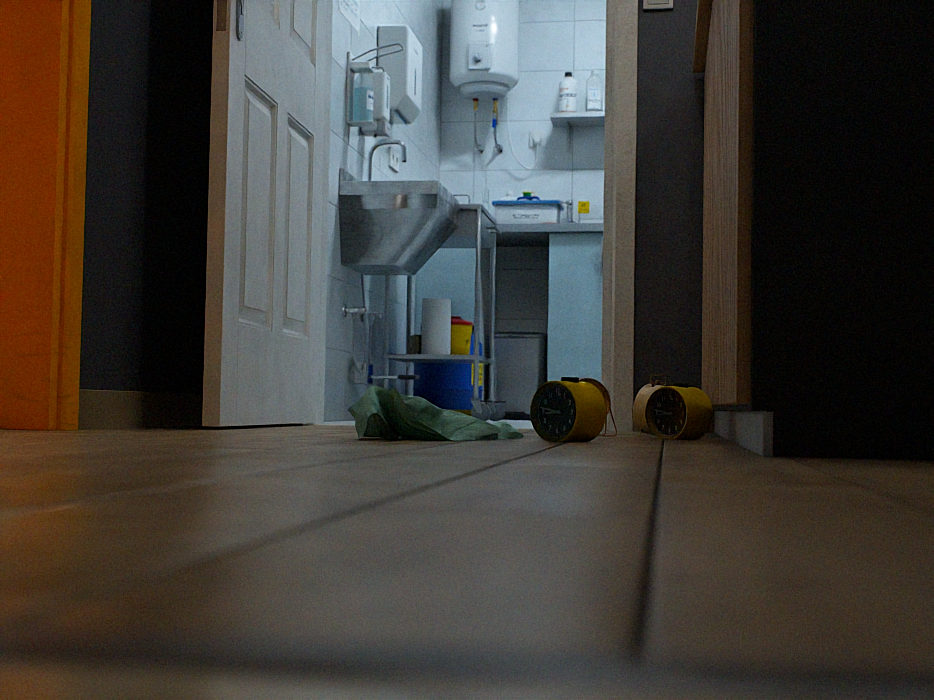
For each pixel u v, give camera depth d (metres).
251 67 2.852
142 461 1.222
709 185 2.858
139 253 2.758
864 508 0.776
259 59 2.913
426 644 0.294
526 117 6.303
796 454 1.637
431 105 6.116
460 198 6.338
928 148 1.629
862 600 0.392
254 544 0.531
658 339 3.374
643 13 3.422
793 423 1.640
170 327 2.935
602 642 0.314
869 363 1.628
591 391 2.203
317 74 3.461
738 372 1.666
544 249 6.174
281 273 3.122
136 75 2.733
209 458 1.308
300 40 3.300
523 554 0.499
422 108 5.895
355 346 4.676
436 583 0.413
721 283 2.139
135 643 0.289
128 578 0.413
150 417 2.802
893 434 1.619
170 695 0.249
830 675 0.267
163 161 2.884
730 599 0.389
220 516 0.643
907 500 0.854
